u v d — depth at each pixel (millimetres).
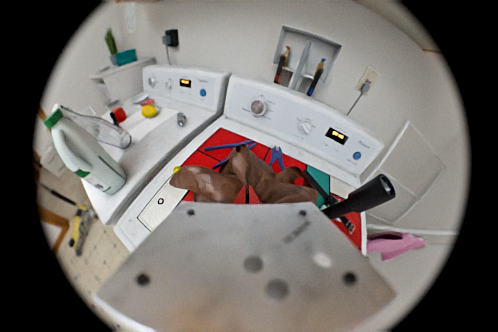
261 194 214
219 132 393
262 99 394
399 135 270
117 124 297
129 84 523
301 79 421
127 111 427
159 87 519
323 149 420
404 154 403
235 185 193
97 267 385
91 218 600
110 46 386
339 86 401
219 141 367
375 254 447
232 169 205
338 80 386
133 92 582
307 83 458
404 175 467
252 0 256
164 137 361
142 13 310
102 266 420
